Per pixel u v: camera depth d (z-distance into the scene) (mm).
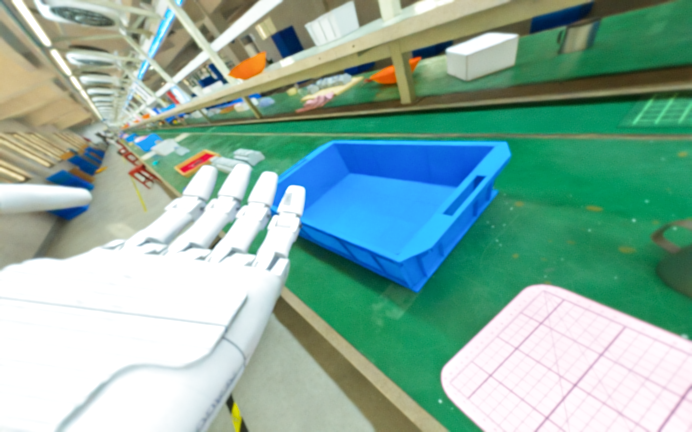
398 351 310
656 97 476
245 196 862
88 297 58
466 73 880
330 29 913
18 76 5650
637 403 209
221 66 1539
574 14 2568
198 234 111
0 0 1074
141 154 3080
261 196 136
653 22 713
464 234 405
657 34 655
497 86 777
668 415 199
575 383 231
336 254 480
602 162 411
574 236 336
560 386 233
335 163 632
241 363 58
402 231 447
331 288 423
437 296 344
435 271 374
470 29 613
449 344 295
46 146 10216
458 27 624
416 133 740
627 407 210
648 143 406
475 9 438
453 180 468
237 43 7973
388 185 573
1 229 3485
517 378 249
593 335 252
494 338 281
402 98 914
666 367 218
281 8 10620
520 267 332
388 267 349
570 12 2559
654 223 312
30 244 3594
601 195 367
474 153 386
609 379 225
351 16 894
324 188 643
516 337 274
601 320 258
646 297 261
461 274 355
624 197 352
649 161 380
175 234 119
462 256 376
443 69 1116
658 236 276
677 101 449
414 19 509
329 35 940
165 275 70
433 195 489
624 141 427
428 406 260
